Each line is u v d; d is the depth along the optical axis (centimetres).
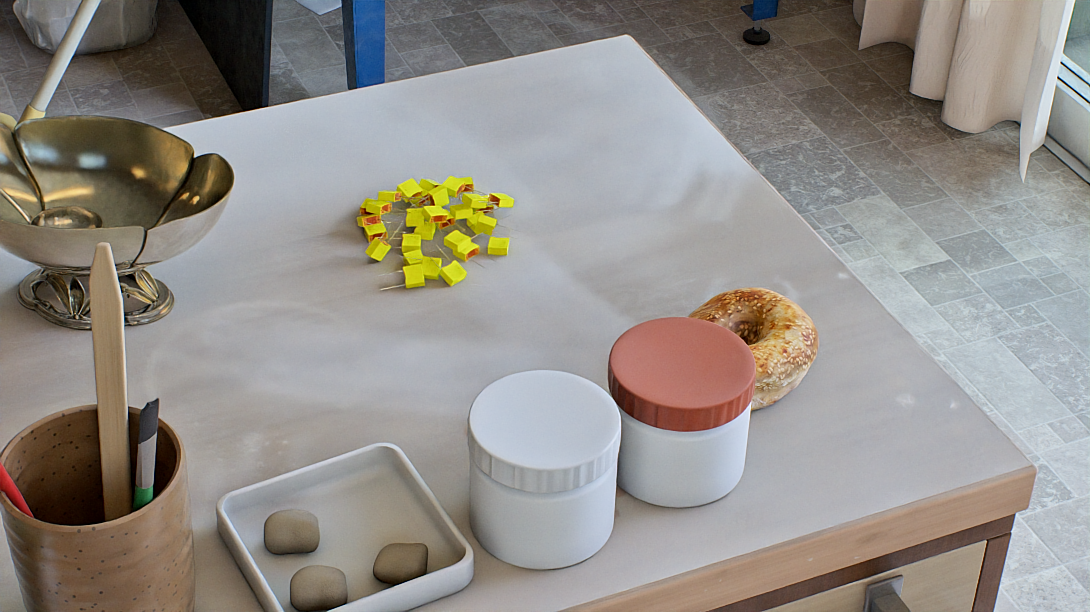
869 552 108.5
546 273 124.7
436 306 121.7
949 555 112.6
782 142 296.5
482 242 127.3
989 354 255.5
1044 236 277.7
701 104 305.0
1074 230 279.0
